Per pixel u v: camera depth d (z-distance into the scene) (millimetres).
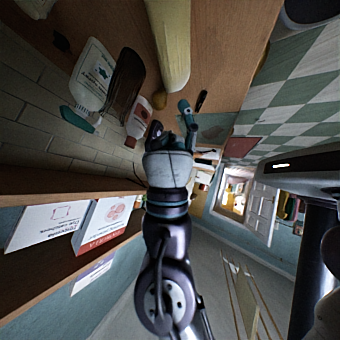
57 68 300
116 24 196
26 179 217
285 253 2242
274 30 566
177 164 88
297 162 173
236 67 203
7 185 174
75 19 208
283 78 758
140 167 748
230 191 8586
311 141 1272
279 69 716
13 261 270
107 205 349
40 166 316
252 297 782
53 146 331
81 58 219
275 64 698
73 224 272
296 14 402
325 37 539
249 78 215
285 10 402
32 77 267
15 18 227
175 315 73
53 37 259
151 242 86
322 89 750
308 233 235
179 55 167
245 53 180
